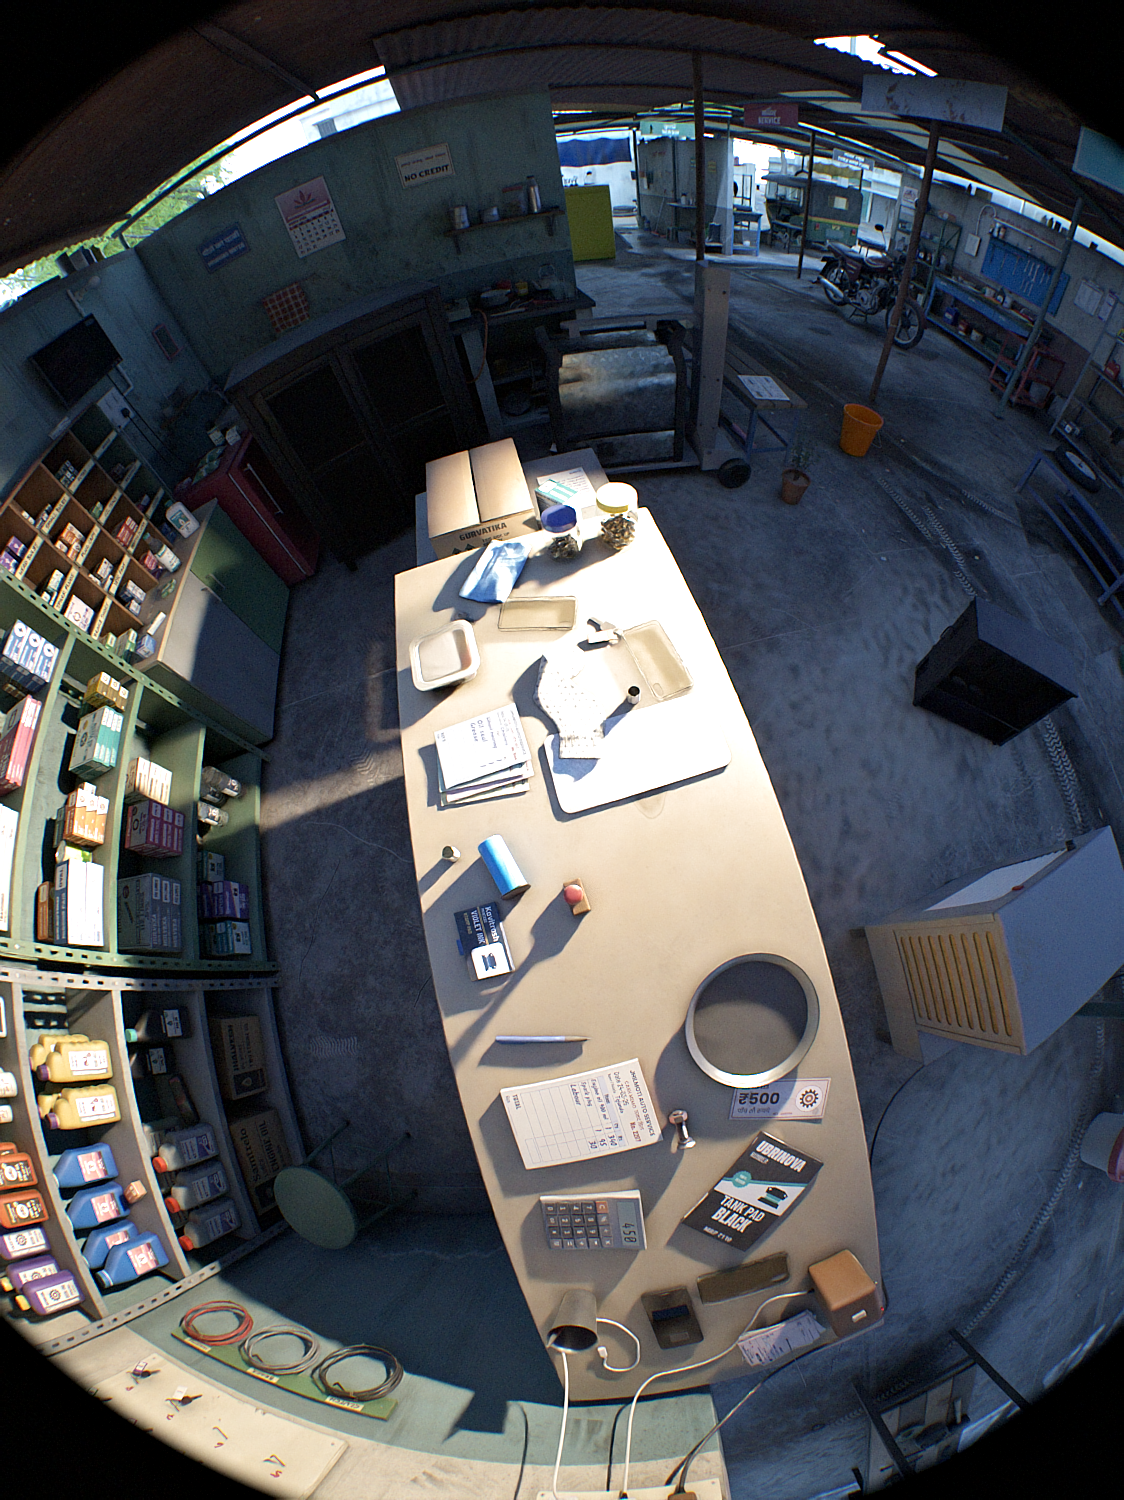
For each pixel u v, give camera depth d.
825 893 1.403
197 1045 0.973
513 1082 0.557
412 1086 1.295
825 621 1.810
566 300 1.904
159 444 1.510
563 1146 0.502
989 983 0.652
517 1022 0.593
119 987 0.760
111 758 0.996
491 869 0.650
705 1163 0.474
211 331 1.607
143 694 1.294
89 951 0.707
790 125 1.260
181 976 1.267
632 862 0.667
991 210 1.534
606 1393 0.266
